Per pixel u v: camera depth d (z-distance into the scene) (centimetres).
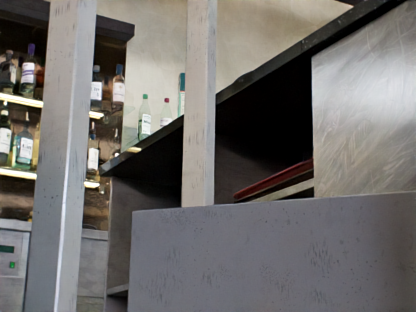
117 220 272.7
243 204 67.0
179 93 238.6
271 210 65.9
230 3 542.6
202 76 101.3
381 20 155.5
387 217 62.1
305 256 63.7
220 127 224.2
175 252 68.1
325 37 167.9
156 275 68.1
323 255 63.2
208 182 98.0
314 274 63.0
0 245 358.9
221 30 532.9
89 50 72.7
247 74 194.9
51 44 71.6
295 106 206.9
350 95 160.3
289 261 64.1
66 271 65.5
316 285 62.7
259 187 200.7
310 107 207.4
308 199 65.0
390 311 60.0
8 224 360.6
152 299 67.6
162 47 505.7
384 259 61.3
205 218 67.9
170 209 69.4
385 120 149.5
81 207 68.7
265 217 65.9
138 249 69.5
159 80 498.3
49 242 65.6
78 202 68.3
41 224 66.4
